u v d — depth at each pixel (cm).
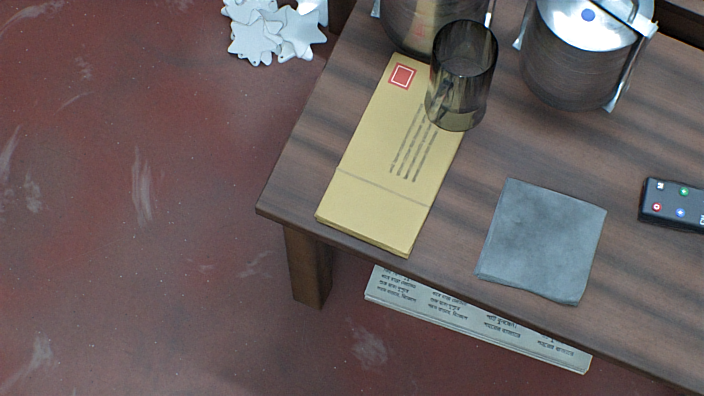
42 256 185.4
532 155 146.3
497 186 145.0
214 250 186.1
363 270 185.3
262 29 192.2
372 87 149.0
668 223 142.7
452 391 179.4
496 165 145.9
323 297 179.5
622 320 139.8
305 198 144.2
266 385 179.4
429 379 180.0
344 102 148.3
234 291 184.0
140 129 192.4
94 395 178.5
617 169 145.9
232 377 179.7
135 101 194.0
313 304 180.8
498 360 181.0
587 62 135.1
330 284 181.1
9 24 198.4
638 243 142.9
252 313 182.9
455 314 180.3
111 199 188.5
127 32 198.0
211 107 193.8
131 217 187.6
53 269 184.7
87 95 194.2
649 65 150.5
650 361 138.3
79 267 184.9
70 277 184.4
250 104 194.0
